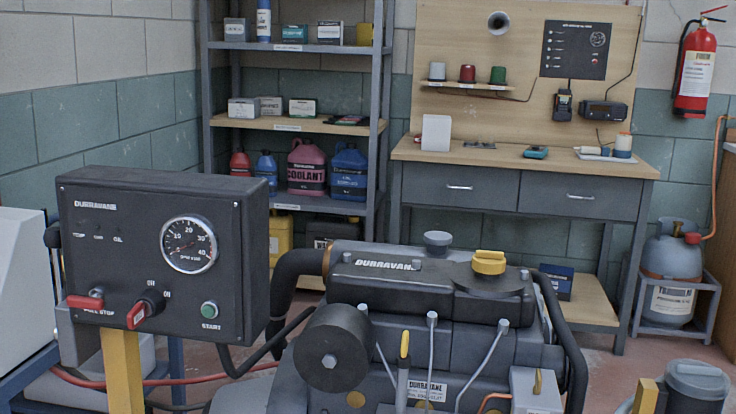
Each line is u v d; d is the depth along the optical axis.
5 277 0.949
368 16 2.991
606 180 2.418
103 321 0.833
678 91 2.721
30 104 1.737
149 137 2.436
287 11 3.052
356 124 2.779
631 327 2.787
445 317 1.037
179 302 0.803
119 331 0.888
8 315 0.960
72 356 0.873
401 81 3.049
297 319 1.223
